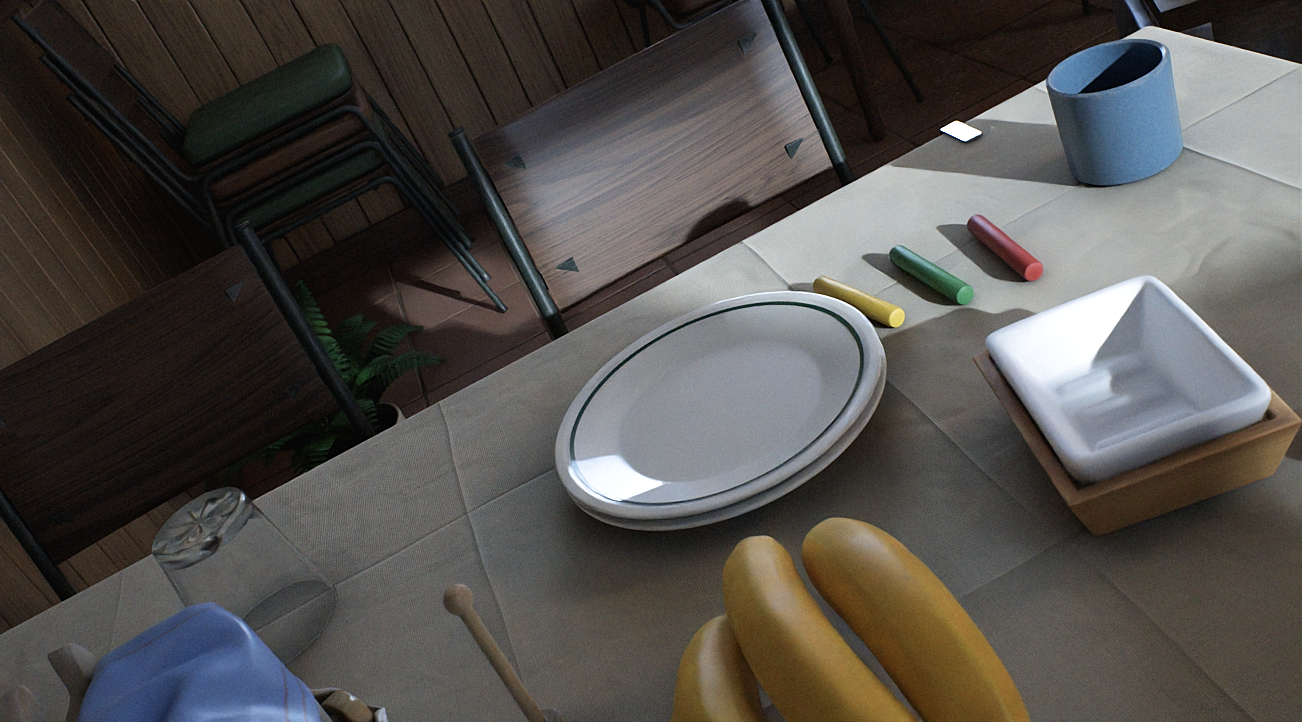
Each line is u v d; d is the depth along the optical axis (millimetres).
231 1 2936
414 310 2951
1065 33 2760
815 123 1189
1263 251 631
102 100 2394
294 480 852
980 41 2918
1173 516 511
